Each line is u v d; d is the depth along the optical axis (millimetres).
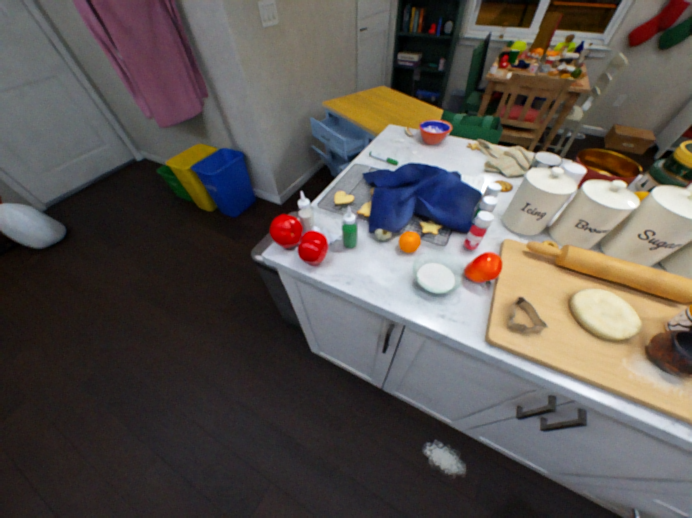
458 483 1084
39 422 1254
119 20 1208
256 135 1843
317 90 2191
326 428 1221
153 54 1377
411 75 3478
